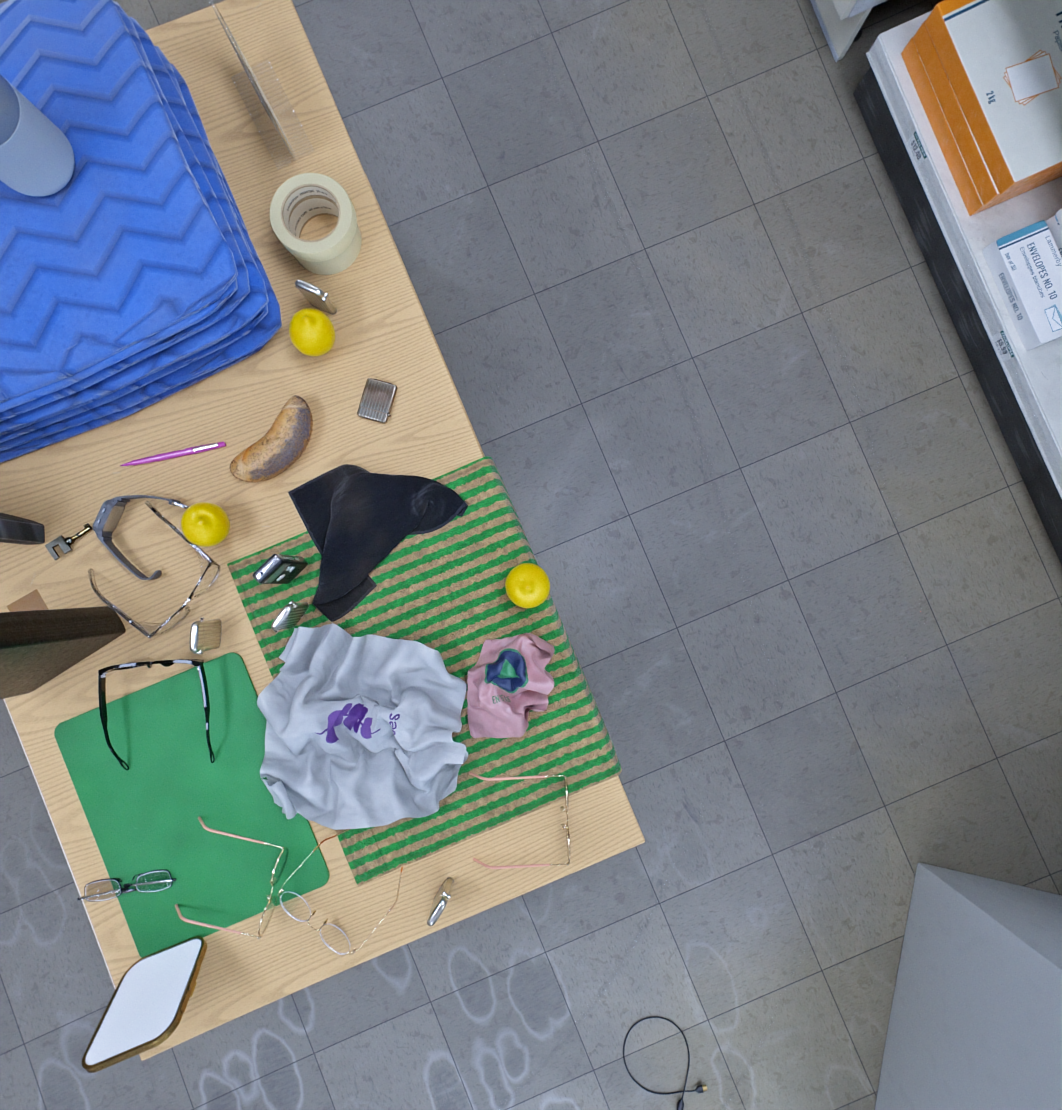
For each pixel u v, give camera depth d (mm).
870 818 1670
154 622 965
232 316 879
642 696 1679
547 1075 1646
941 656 1685
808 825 1669
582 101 1731
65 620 858
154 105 823
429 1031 1649
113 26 829
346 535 949
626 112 1731
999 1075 1311
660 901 1662
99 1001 1650
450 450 975
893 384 1708
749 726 1677
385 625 962
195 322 842
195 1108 1642
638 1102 1645
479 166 1725
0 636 748
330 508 970
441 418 977
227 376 978
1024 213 1521
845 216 1723
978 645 1686
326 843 955
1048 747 1678
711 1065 1648
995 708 1681
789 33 1739
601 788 959
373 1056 1647
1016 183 1401
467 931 1658
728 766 1674
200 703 957
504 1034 1649
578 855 955
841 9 1569
